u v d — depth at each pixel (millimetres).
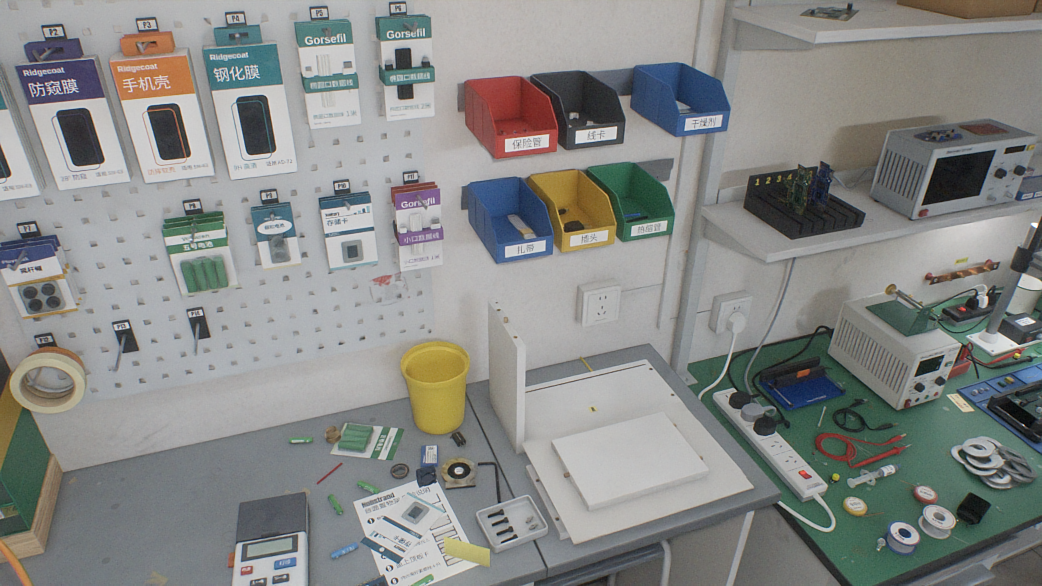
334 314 1242
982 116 1607
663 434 1268
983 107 1593
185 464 1254
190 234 1019
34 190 920
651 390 1425
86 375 1134
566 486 1179
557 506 1142
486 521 1151
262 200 1087
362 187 1140
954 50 1472
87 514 1152
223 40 923
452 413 1309
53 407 1071
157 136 932
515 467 1260
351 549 1096
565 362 1526
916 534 1210
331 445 1302
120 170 956
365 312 1263
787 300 1692
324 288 1209
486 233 1156
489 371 1371
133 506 1169
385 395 1406
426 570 1073
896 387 1512
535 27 1129
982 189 1366
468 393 1434
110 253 1049
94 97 898
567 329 1487
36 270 974
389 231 1197
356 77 990
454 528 1142
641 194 1304
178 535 1121
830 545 1225
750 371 1650
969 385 1596
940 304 1839
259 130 995
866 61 1403
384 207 1171
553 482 1187
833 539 1236
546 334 1474
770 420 1428
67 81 877
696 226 1436
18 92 900
